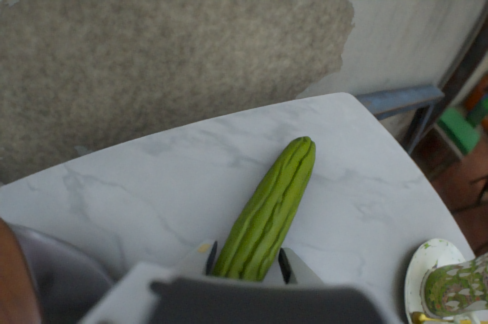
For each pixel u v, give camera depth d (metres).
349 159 0.211
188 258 0.105
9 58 0.103
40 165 0.207
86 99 0.183
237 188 0.182
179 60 0.201
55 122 0.180
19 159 0.181
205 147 0.207
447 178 1.160
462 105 1.026
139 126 0.246
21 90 0.131
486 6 0.269
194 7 0.162
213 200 0.174
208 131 0.220
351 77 0.338
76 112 0.187
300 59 0.264
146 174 0.183
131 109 0.222
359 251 0.152
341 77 0.328
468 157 1.337
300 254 0.150
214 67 0.227
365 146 0.225
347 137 0.231
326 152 0.214
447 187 1.109
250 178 0.189
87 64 0.156
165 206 0.166
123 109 0.216
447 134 0.758
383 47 0.299
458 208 0.932
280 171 0.153
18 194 0.150
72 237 0.138
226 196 0.177
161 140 0.209
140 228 0.153
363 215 0.172
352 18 0.230
